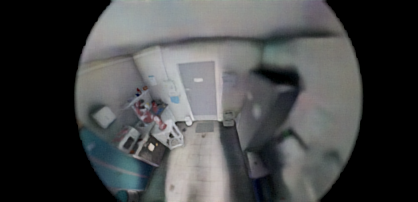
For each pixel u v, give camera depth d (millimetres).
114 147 662
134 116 1439
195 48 1419
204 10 360
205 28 759
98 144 459
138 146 1041
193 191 1070
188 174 1351
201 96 2201
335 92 355
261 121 951
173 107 2327
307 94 641
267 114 872
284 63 947
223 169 1468
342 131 280
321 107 483
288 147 774
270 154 1244
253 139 1271
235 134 2260
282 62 983
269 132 1166
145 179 996
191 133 2309
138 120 1539
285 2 200
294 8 218
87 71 481
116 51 678
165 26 488
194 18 448
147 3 178
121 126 1074
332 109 380
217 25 674
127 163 782
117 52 745
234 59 1579
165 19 371
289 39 759
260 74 1047
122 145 810
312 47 497
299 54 674
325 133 418
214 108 2486
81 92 428
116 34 306
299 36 606
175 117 2613
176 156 1680
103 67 732
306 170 430
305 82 657
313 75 551
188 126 2487
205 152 1822
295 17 292
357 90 195
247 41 1357
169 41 1213
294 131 792
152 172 1245
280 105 794
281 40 902
